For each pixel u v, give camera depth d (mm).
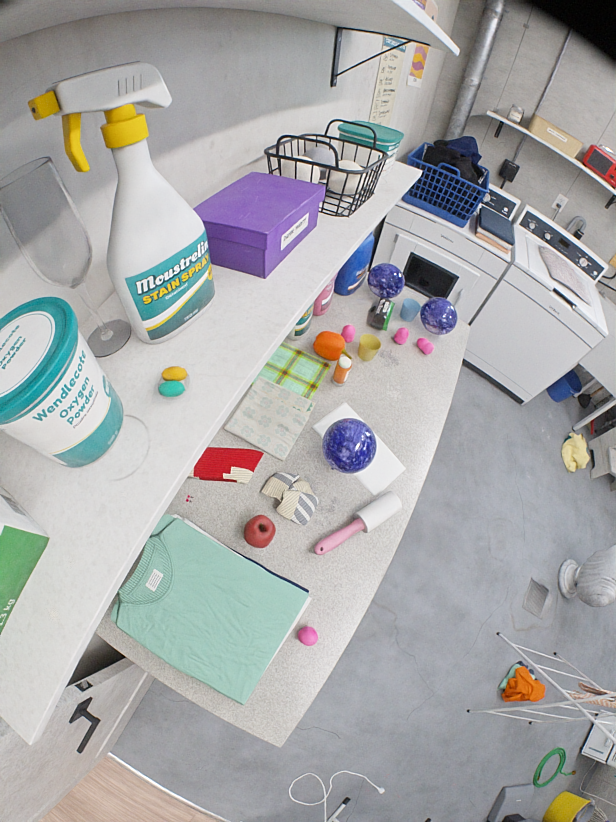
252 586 643
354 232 388
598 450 1627
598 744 985
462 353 863
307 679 627
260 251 311
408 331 881
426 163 869
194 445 289
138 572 651
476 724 1284
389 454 766
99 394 236
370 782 1220
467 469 1703
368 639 1464
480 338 1618
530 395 1685
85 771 935
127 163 146
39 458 288
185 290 278
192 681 626
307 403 800
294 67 252
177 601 634
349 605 671
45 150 148
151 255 218
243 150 349
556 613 1436
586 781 999
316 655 642
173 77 168
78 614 247
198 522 725
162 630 616
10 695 220
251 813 1183
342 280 856
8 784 356
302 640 610
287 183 321
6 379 167
